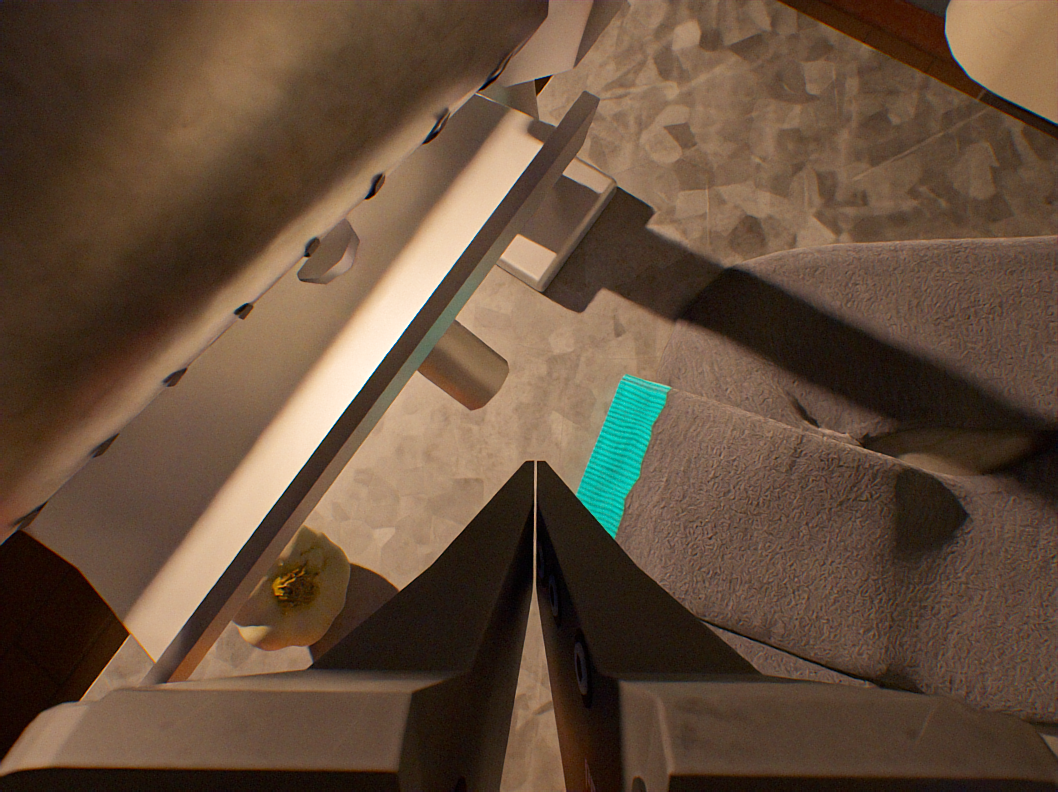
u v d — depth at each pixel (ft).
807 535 0.877
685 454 0.918
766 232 1.023
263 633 0.877
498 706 0.298
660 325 1.013
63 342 0.213
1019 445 0.927
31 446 0.229
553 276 1.029
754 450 0.882
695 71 1.088
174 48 0.193
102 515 0.404
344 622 0.978
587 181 1.028
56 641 3.802
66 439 0.238
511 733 0.925
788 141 1.048
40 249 0.198
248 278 0.254
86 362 0.223
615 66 1.105
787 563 0.880
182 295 0.233
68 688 3.743
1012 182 0.998
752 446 0.883
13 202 0.191
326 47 0.214
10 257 0.195
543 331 1.031
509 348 1.031
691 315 0.985
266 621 0.877
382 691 0.166
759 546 0.887
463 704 0.225
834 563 0.871
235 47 0.201
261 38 0.203
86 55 0.187
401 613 0.262
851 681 0.869
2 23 0.180
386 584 0.982
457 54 0.253
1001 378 0.919
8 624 3.851
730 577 0.887
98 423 0.247
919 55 3.927
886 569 0.866
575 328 1.026
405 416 1.028
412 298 0.392
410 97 0.249
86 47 0.186
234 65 0.203
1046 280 0.940
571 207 1.023
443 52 0.246
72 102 0.189
